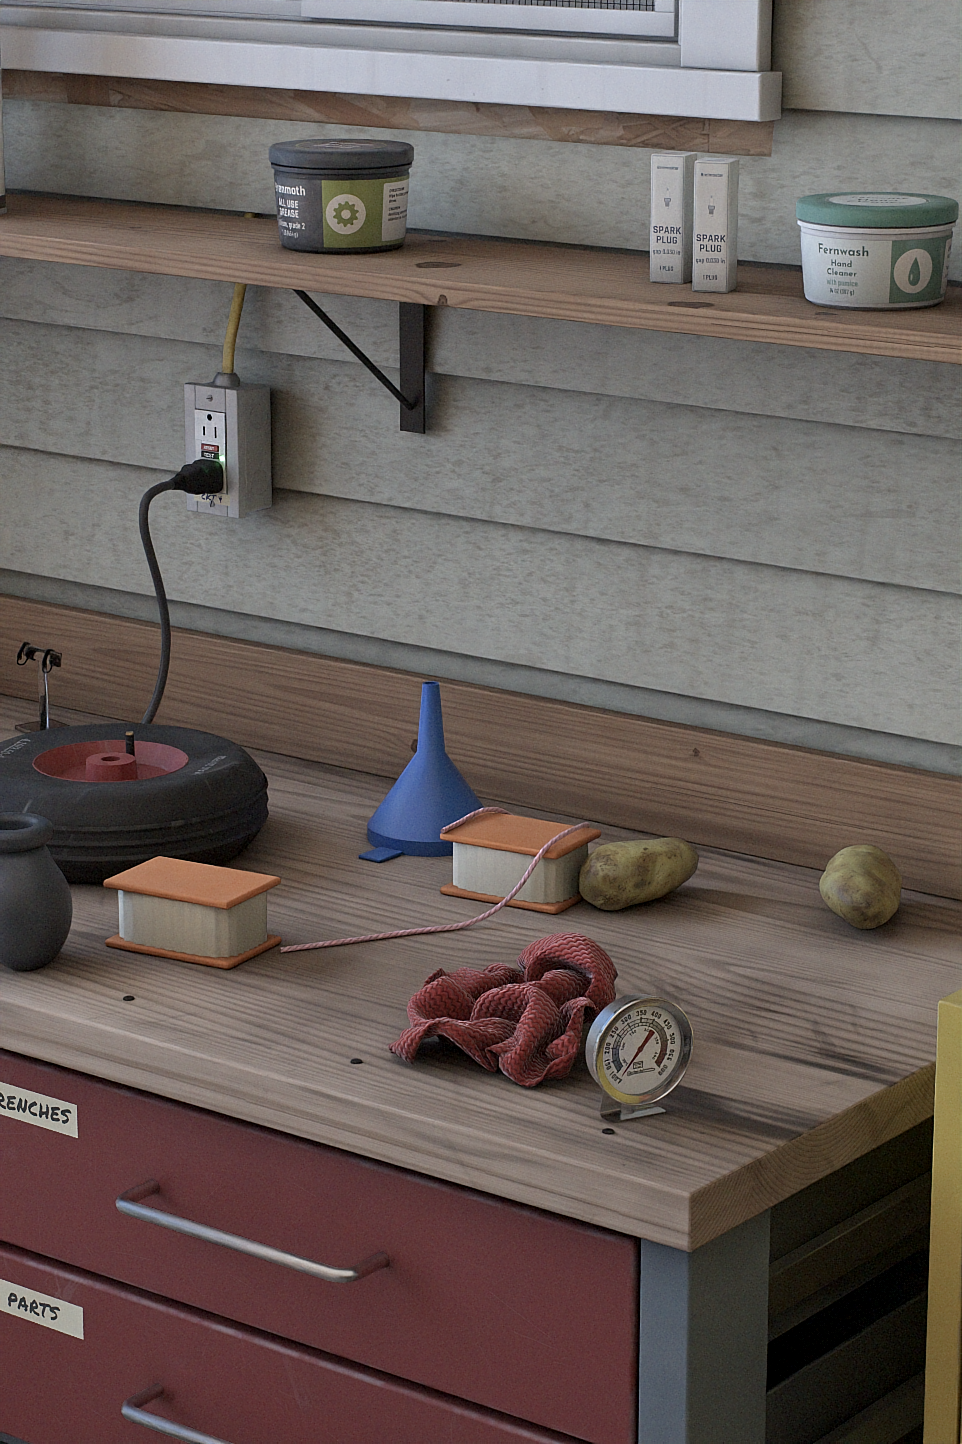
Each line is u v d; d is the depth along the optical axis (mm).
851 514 2642
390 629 2937
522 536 2845
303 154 2683
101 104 3034
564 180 2741
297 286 2654
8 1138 2485
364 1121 2231
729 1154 2141
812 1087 2250
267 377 2975
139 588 3103
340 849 2747
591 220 2729
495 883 2613
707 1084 2255
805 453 2662
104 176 3031
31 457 3168
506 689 2885
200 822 2651
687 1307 2140
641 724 2769
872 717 2663
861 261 2411
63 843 2629
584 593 2813
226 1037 2338
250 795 2699
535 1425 2251
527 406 2814
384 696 2926
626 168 2705
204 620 3078
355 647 2978
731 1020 2371
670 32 2666
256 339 2962
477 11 2771
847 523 2645
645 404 2746
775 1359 2642
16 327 3147
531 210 2763
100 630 3113
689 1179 2103
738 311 2422
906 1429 2467
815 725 2709
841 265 2418
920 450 2602
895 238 2404
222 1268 2380
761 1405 2225
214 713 3049
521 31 2759
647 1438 2180
